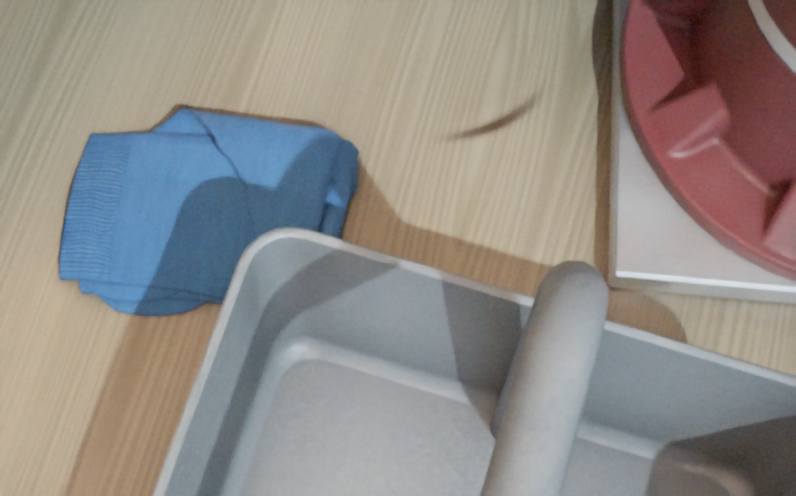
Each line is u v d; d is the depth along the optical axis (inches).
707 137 24.62
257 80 26.19
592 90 26.25
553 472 14.51
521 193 25.42
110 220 24.69
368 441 23.46
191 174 25.03
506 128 25.91
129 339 24.24
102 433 23.60
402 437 23.50
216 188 24.92
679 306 24.65
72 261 24.43
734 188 24.41
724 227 24.12
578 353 14.94
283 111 25.96
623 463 23.39
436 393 23.79
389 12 26.80
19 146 25.60
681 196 24.43
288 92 26.11
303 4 26.84
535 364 14.93
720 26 23.80
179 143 25.24
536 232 25.13
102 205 24.81
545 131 25.90
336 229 24.67
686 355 20.45
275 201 24.54
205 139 25.21
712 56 24.25
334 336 23.68
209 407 20.73
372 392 23.78
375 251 20.88
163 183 24.98
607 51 26.57
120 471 23.36
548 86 26.26
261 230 24.33
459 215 25.23
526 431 14.60
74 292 24.55
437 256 24.92
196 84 26.14
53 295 24.52
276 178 24.64
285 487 23.14
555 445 14.57
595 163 25.67
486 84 26.25
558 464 14.57
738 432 22.13
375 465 23.31
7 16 26.65
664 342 20.42
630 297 24.70
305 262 21.63
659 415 22.47
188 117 25.40
